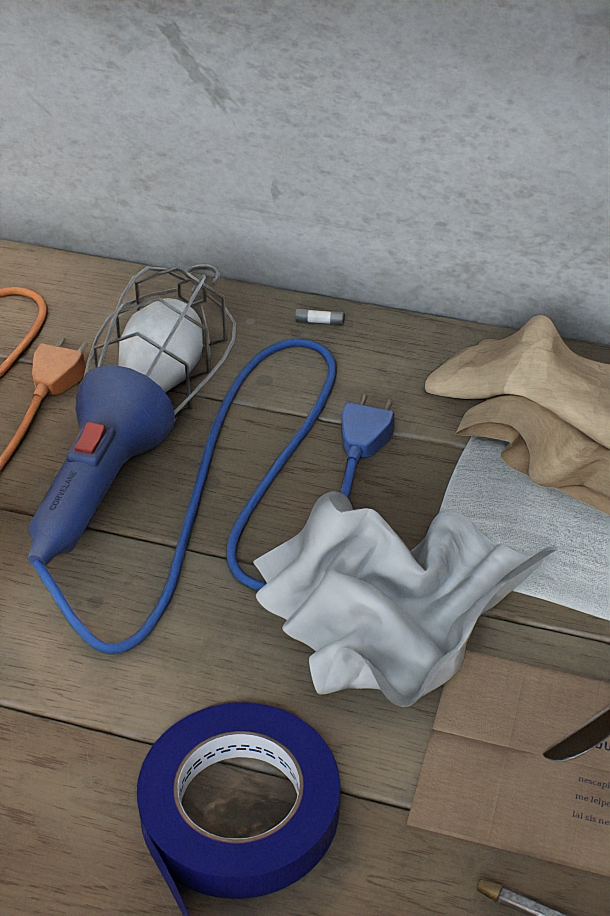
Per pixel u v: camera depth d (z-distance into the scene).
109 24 0.978
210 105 0.999
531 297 1.031
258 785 0.742
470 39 0.906
